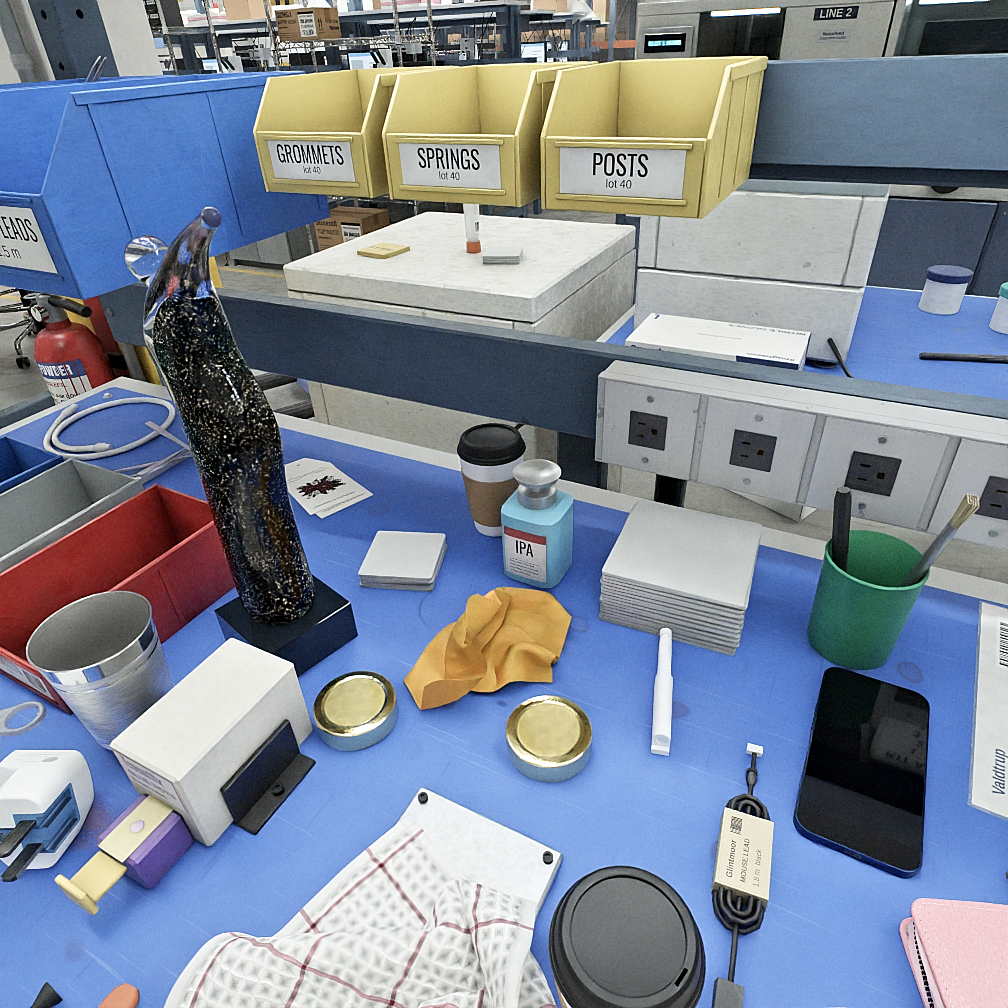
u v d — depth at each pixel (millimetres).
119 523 636
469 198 461
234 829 443
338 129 587
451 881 377
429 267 1280
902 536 2073
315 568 664
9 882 420
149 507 660
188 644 585
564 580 635
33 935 394
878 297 1335
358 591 633
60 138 450
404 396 790
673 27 2584
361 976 341
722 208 1009
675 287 1101
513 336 691
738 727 493
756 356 903
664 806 445
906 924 378
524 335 692
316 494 771
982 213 2438
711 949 374
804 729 490
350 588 637
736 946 370
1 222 484
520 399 716
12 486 683
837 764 456
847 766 454
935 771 458
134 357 1217
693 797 449
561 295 1217
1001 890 394
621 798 451
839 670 520
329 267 1308
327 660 563
